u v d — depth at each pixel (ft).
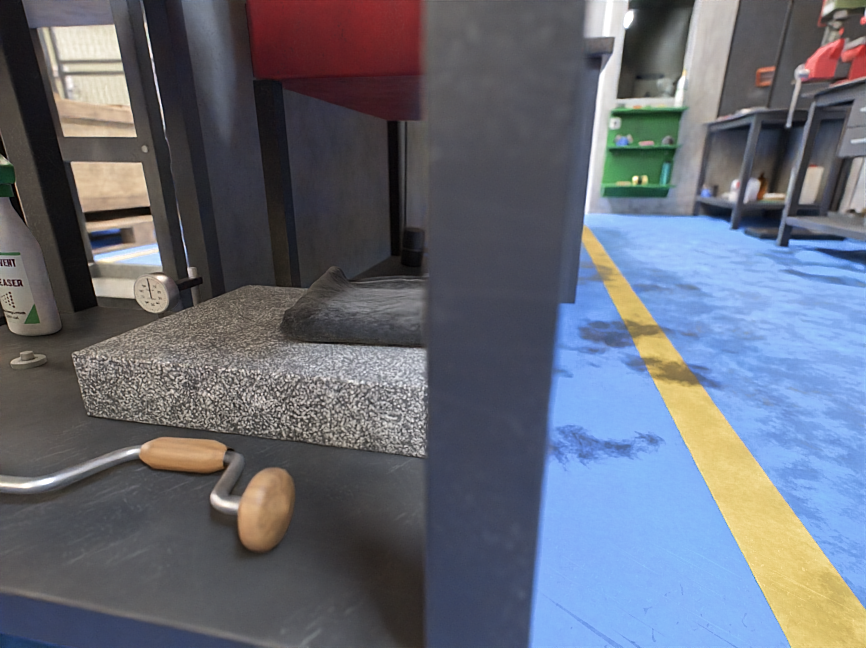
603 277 7.056
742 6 13.993
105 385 1.563
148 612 0.920
